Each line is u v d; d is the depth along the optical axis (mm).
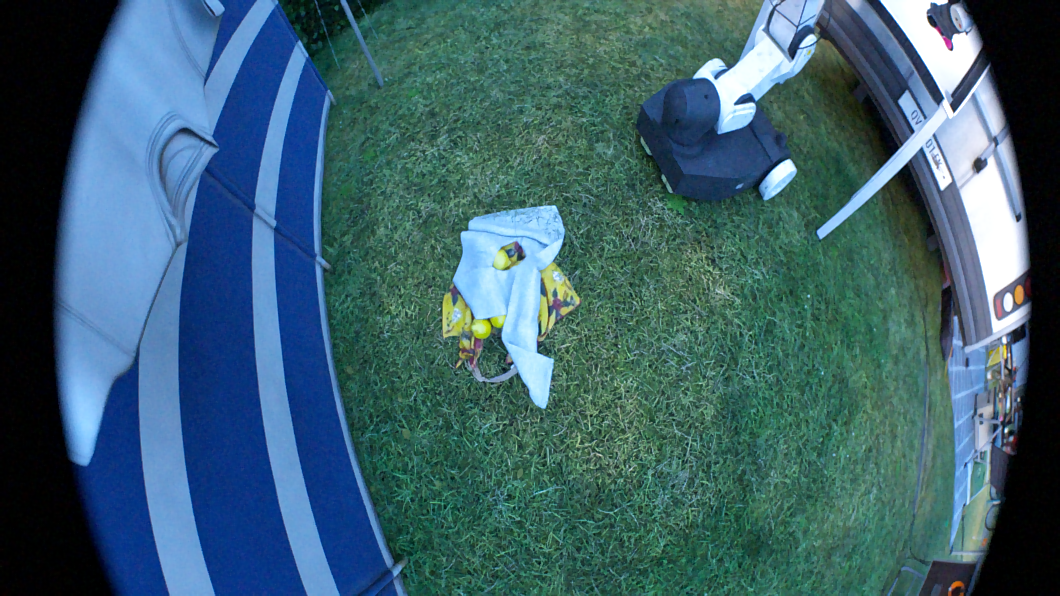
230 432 346
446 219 1064
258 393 468
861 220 1007
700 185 926
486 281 905
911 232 979
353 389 922
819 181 1053
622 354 917
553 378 909
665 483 802
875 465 694
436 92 1255
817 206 1008
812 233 994
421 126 1199
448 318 954
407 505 812
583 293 971
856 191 1054
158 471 134
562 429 870
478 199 1078
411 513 813
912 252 940
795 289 926
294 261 789
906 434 671
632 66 1247
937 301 820
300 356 683
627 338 928
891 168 479
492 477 842
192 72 142
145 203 87
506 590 745
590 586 741
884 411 743
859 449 730
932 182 496
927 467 565
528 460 852
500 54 1295
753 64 708
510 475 842
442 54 1334
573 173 1088
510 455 857
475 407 897
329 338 889
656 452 837
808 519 703
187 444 222
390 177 1131
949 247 447
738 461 804
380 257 1036
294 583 344
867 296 901
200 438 260
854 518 651
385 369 933
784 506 730
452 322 948
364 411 902
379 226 1077
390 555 717
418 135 1180
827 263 931
